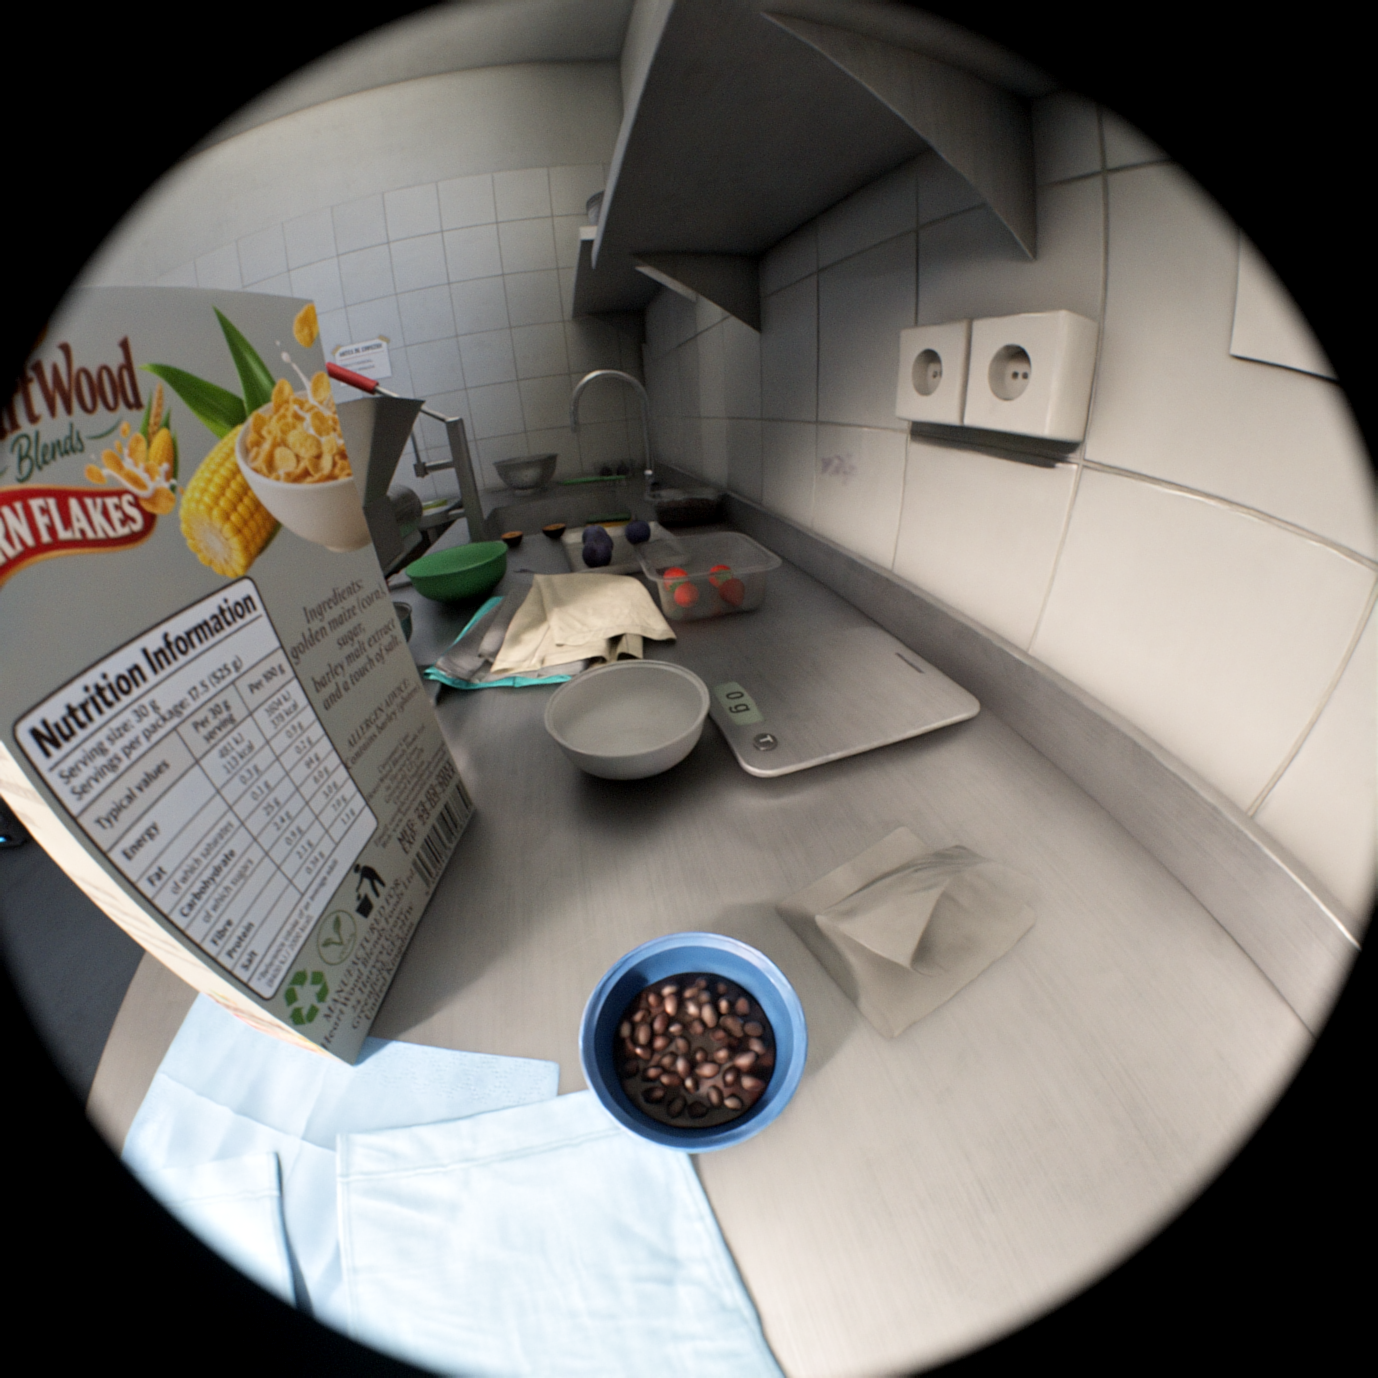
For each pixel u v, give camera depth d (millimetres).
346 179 997
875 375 444
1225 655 184
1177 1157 93
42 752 68
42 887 1045
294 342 144
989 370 266
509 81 931
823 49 137
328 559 184
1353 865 106
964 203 254
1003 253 245
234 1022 174
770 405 710
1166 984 161
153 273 901
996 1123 135
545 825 304
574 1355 77
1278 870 142
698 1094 155
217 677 130
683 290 896
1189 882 199
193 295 93
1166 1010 150
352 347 1342
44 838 85
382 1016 192
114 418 80
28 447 55
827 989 201
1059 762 303
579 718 371
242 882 133
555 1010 200
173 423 101
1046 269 220
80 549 78
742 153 295
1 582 55
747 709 370
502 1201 125
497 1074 172
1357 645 107
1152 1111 115
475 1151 141
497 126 1031
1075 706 283
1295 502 127
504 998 205
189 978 135
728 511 973
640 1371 73
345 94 783
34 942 834
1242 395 136
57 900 1017
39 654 68
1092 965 182
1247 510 155
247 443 133
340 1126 142
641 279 1067
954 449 370
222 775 130
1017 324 229
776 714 362
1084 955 188
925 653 449
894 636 497
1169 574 212
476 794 331
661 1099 149
